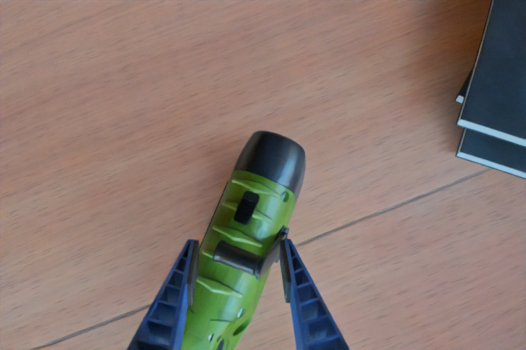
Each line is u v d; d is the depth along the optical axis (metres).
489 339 0.234
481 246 0.247
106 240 0.269
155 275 0.261
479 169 0.257
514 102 0.237
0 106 0.300
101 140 0.286
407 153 0.264
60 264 0.268
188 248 0.199
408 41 0.281
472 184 0.256
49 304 0.263
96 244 0.269
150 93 0.291
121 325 0.256
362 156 0.266
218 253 0.177
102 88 0.295
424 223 0.253
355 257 0.252
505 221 0.249
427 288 0.244
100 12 0.310
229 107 0.283
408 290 0.245
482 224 0.250
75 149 0.286
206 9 0.302
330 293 0.249
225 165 0.273
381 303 0.245
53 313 0.261
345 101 0.276
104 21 0.308
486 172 0.256
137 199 0.274
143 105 0.289
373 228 0.255
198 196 0.270
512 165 0.247
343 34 0.287
